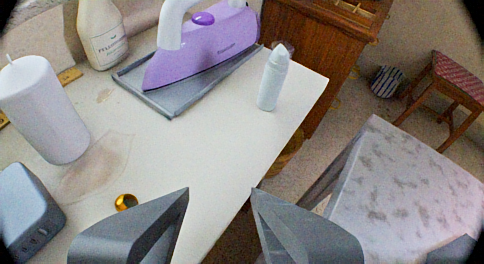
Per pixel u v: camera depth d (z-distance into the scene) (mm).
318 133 1393
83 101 348
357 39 779
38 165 273
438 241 264
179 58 364
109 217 81
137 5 461
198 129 344
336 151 1325
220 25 397
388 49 1620
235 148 331
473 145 1542
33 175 233
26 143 289
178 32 336
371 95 1707
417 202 297
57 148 255
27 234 185
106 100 355
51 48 357
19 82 188
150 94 372
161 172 294
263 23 959
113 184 275
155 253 100
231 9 433
